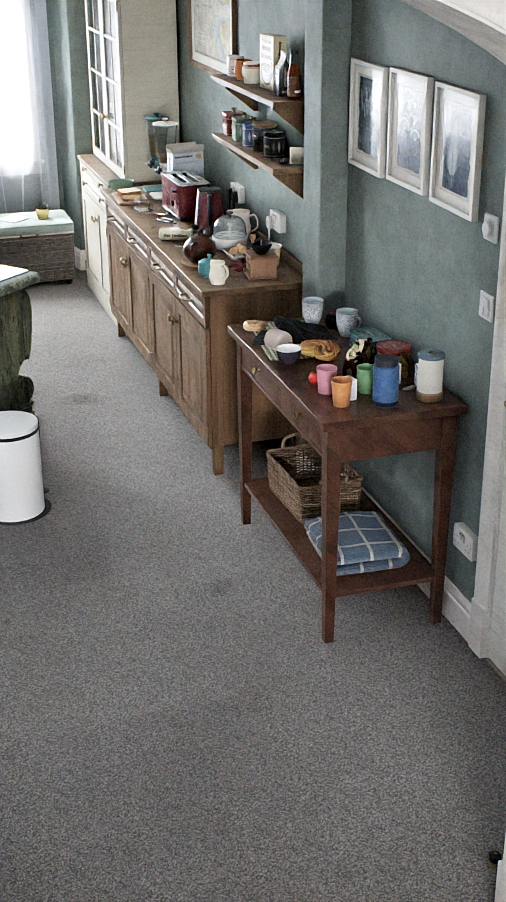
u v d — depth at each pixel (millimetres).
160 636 4588
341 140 5052
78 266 9117
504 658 4321
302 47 5424
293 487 4970
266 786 3813
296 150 5462
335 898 3386
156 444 6196
